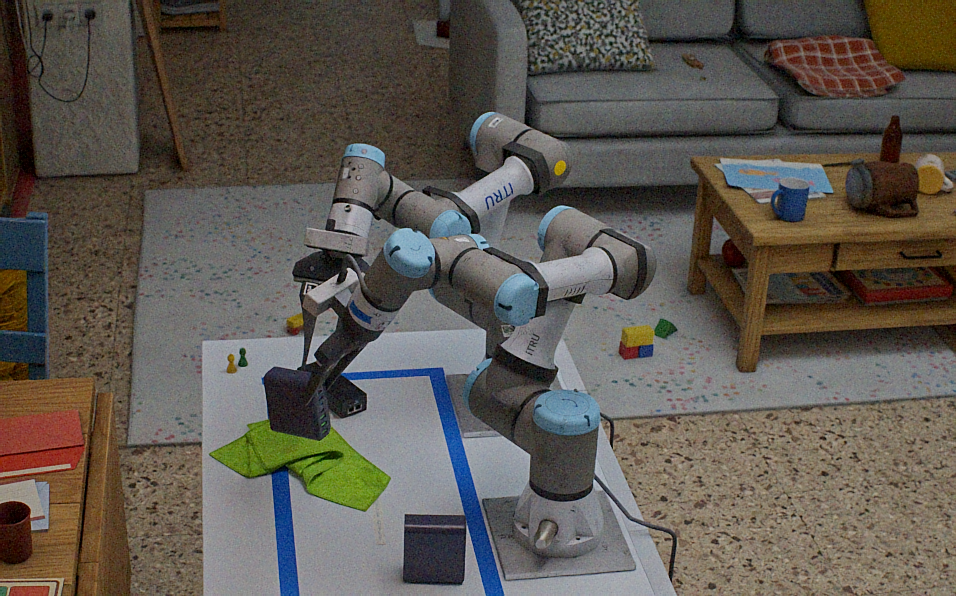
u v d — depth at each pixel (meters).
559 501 1.971
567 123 4.548
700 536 3.254
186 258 4.408
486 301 1.809
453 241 1.881
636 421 3.685
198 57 6.175
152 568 3.069
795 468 3.514
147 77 5.923
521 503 2.015
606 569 1.976
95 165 4.950
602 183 4.644
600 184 4.645
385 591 1.925
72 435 2.138
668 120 4.594
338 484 2.136
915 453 3.588
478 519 2.079
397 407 2.344
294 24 6.647
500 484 2.161
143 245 4.479
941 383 3.897
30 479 2.025
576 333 4.078
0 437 2.123
